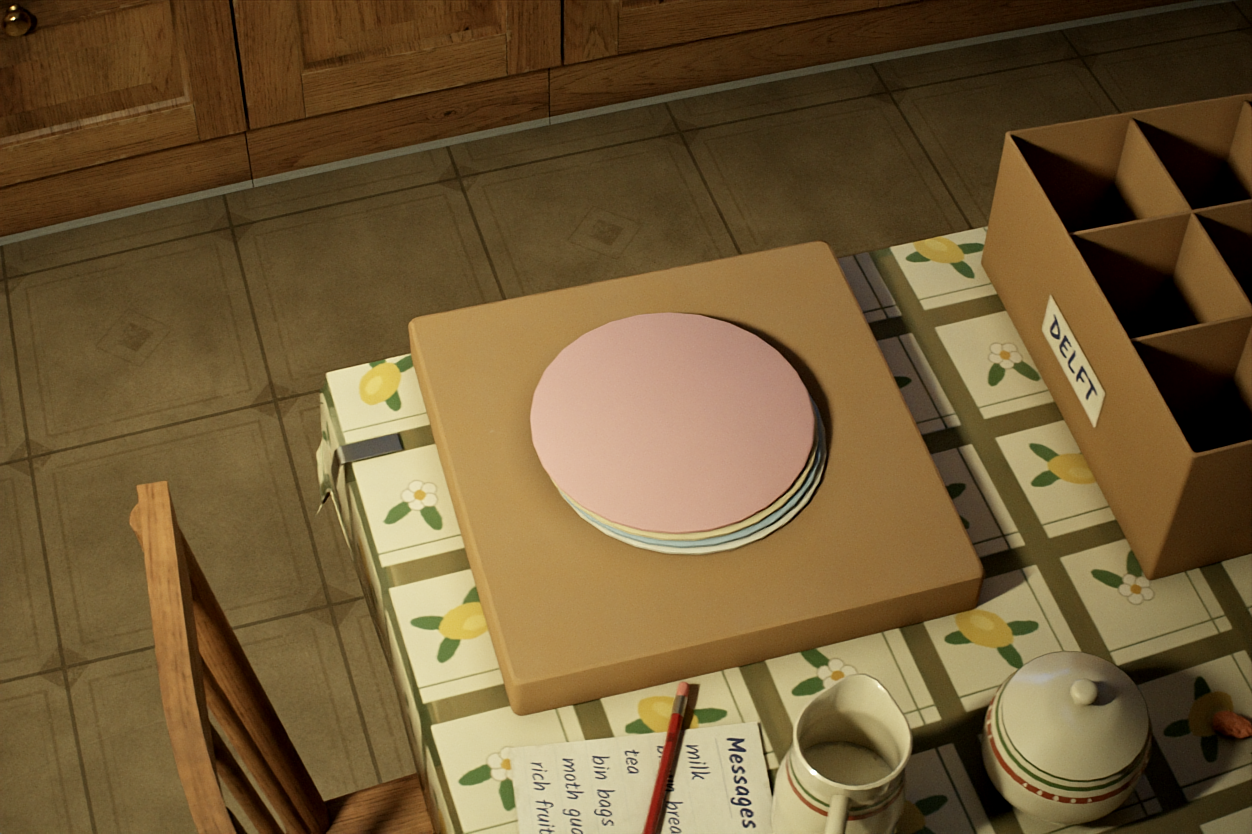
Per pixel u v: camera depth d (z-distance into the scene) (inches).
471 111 102.00
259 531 86.77
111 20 87.60
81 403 91.19
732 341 52.05
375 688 81.75
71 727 79.83
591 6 96.05
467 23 94.71
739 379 51.21
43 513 86.96
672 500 48.64
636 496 48.69
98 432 90.10
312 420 90.94
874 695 43.14
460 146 103.09
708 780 45.75
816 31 105.50
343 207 99.98
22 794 77.62
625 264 97.86
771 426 50.23
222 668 49.72
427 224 99.32
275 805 51.78
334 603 84.44
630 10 97.03
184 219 99.21
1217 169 56.81
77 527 86.54
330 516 87.43
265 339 94.08
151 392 91.75
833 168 102.76
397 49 94.31
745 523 48.46
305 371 92.85
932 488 49.88
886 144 104.09
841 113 105.57
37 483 88.05
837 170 102.67
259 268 97.10
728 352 51.80
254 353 93.49
